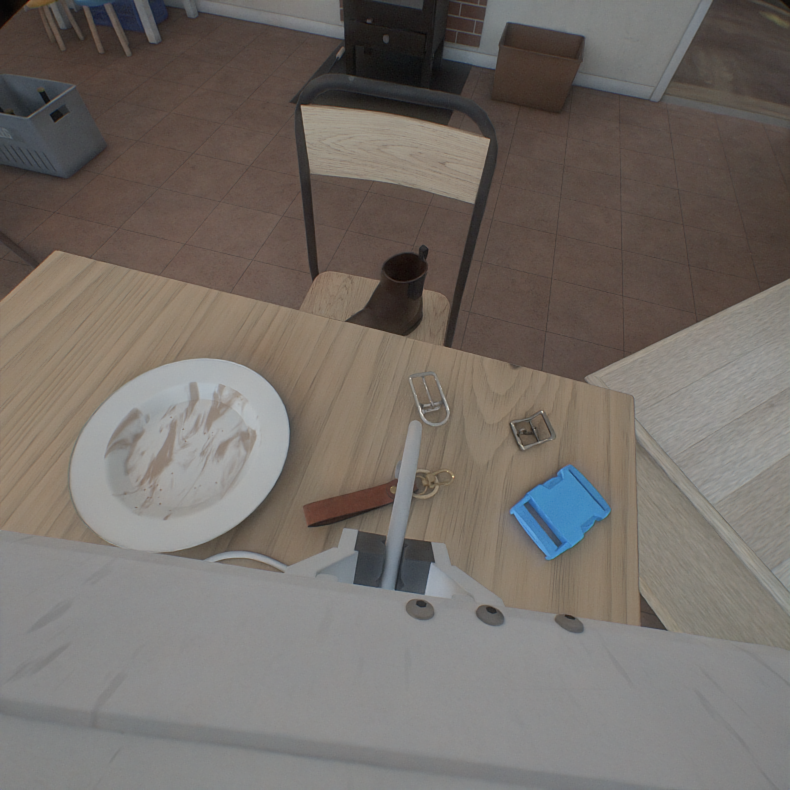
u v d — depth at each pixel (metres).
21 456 0.402
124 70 2.295
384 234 1.735
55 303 0.499
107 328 0.485
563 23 2.355
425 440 0.440
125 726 0.050
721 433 0.808
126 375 0.455
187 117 2.094
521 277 1.659
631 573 0.385
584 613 0.365
